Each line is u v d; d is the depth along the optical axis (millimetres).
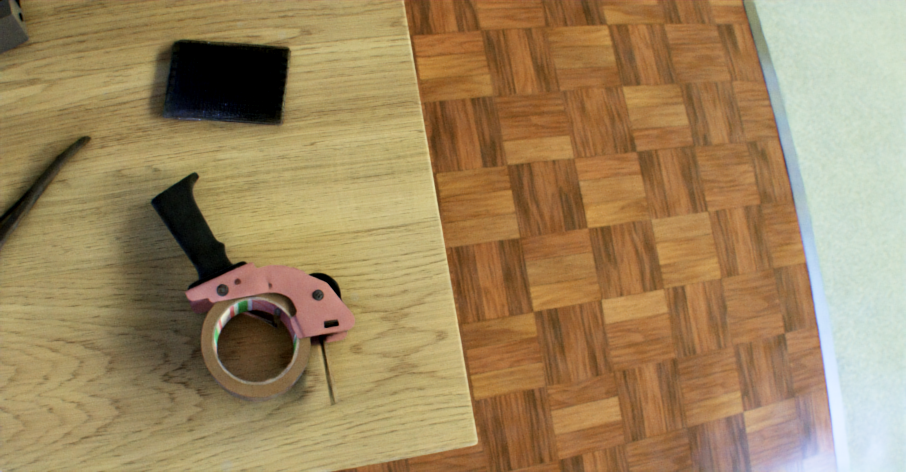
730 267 1730
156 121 758
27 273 708
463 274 1592
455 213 1606
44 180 710
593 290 1648
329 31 811
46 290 711
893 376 1802
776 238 1770
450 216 1603
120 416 711
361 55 815
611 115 1716
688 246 1712
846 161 1855
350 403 763
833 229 1814
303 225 777
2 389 686
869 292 1816
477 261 1602
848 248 1818
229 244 759
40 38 741
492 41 1680
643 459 1620
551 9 1724
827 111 1864
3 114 722
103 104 748
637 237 1687
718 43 1814
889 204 1872
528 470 1564
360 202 793
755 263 1746
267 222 770
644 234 1692
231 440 732
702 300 1702
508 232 1625
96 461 699
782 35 1867
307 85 798
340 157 795
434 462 1526
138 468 708
